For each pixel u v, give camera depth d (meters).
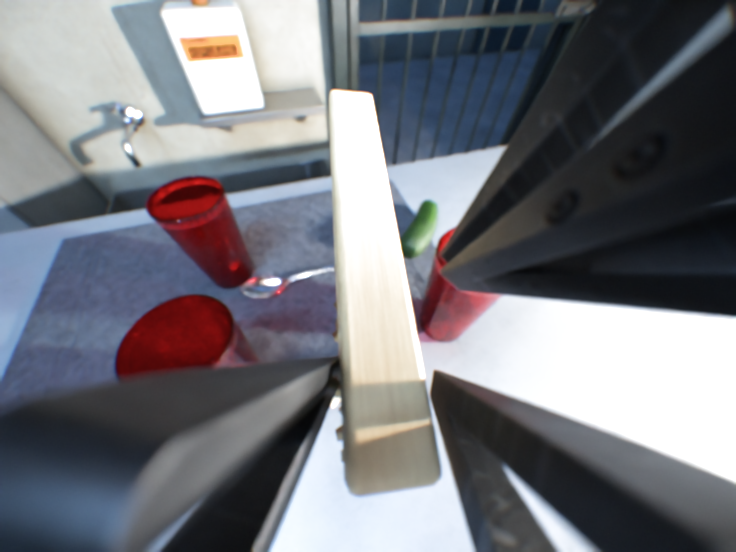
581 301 0.060
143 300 0.412
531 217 0.051
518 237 0.052
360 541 0.262
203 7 0.668
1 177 0.680
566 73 0.057
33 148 0.793
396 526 0.269
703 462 0.306
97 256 0.462
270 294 0.415
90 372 0.347
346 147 0.130
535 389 0.349
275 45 0.870
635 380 0.359
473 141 2.460
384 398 0.076
